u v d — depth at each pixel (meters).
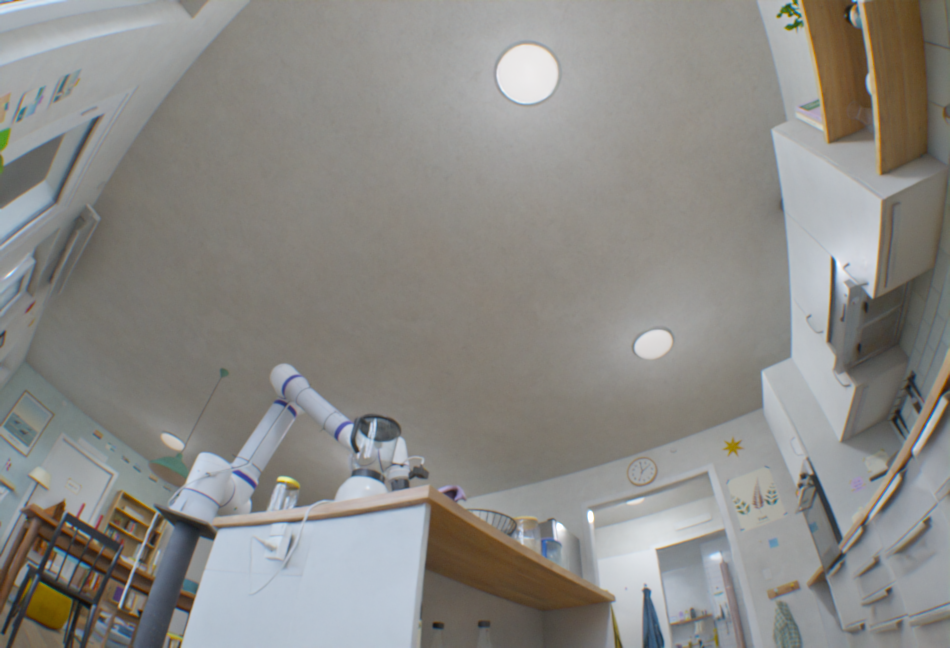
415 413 3.419
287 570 0.812
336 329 2.829
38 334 3.134
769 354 2.875
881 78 0.739
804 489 1.761
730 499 2.954
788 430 2.090
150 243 2.384
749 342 2.794
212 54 1.641
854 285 1.202
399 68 1.747
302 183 2.132
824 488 1.654
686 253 2.334
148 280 2.596
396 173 2.097
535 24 1.599
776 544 2.458
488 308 2.662
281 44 1.645
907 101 0.757
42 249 1.962
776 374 2.288
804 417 1.989
